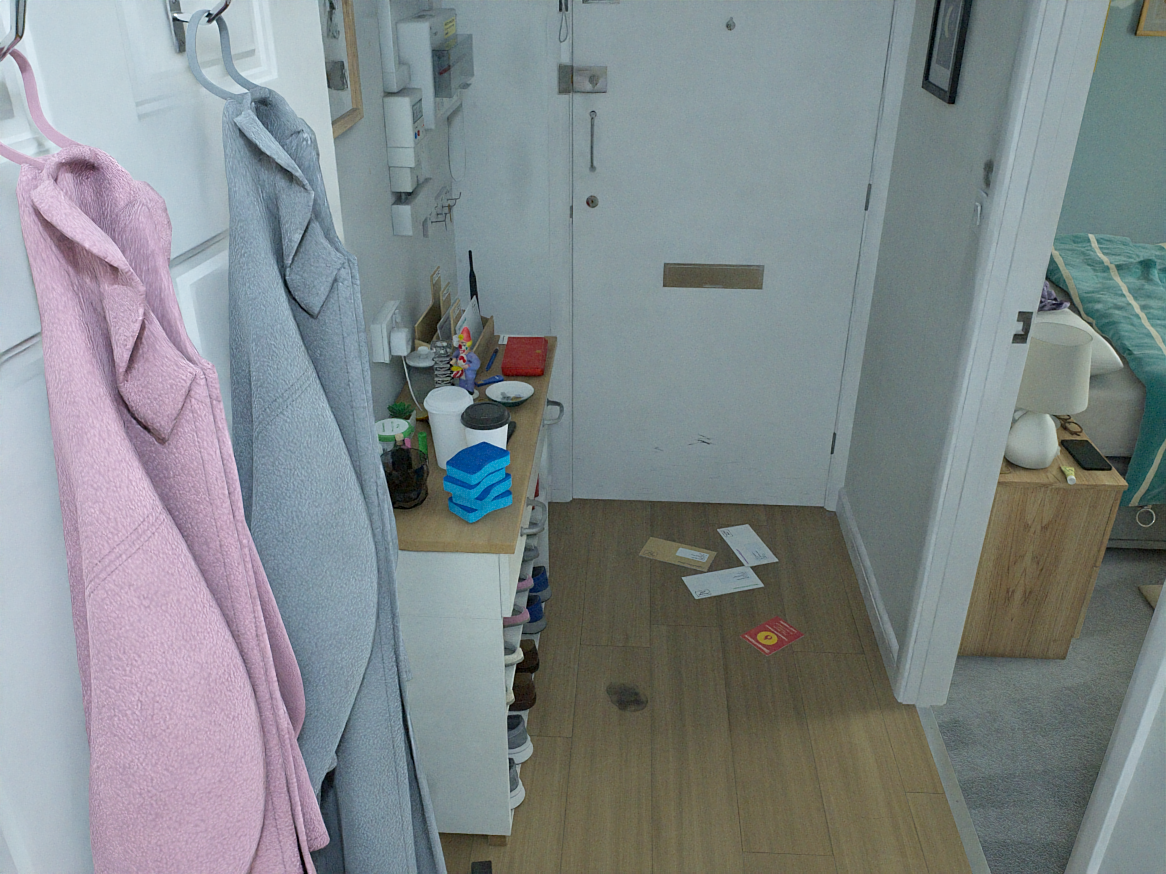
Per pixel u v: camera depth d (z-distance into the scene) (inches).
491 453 69.66
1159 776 51.29
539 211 114.25
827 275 116.09
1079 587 100.25
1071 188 169.50
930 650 94.70
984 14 81.01
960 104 86.38
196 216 36.48
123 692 29.74
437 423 73.87
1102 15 68.70
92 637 29.34
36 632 30.40
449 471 68.73
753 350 120.98
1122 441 112.39
